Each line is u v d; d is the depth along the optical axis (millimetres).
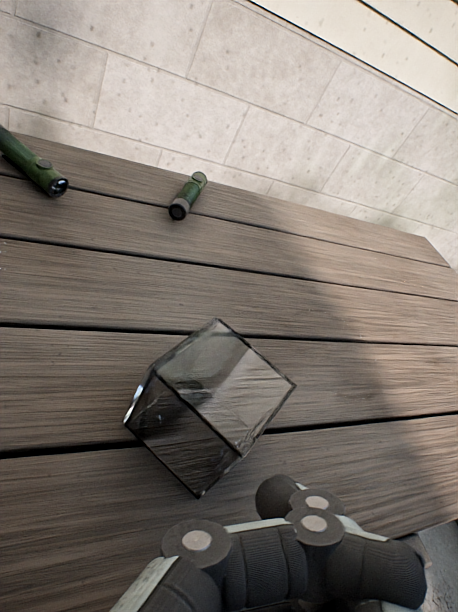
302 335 447
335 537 126
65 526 227
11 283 328
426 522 339
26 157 413
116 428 281
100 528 234
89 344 320
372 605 113
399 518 330
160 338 356
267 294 472
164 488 267
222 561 115
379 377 453
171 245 458
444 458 405
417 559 120
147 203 502
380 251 713
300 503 167
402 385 461
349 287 569
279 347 415
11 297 319
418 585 113
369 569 117
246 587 116
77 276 364
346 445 361
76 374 297
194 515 263
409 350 521
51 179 406
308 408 373
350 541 125
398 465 371
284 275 521
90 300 352
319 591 123
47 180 406
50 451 260
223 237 518
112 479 256
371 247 705
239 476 296
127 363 323
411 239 828
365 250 685
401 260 724
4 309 308
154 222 475
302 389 387
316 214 702
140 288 389
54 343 307
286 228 613
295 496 173
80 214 427
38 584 204
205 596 105
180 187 561
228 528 131
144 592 102
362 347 480
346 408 395
